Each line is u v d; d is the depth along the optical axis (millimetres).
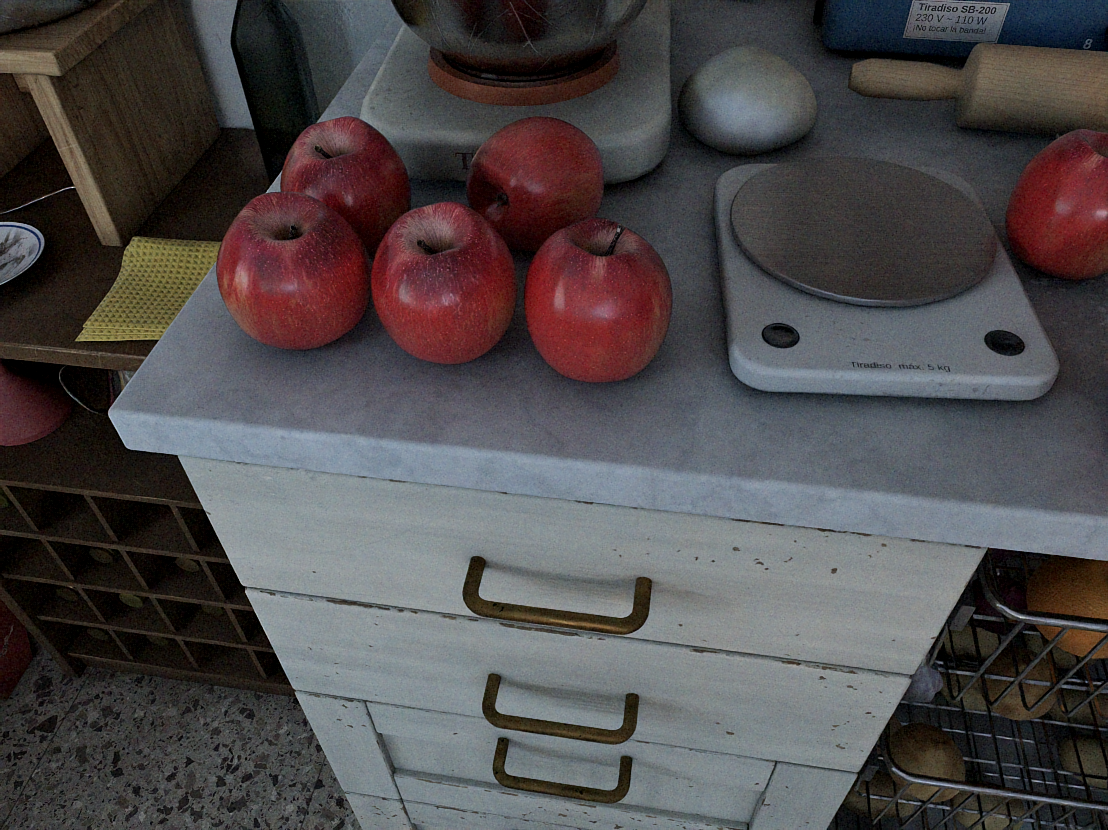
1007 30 667
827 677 556
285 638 639
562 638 575
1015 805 986
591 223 427
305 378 455
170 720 1269
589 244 425
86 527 1052
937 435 418
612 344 410
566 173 476
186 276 808
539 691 634
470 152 554
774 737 627
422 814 867
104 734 1257
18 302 798
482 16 512
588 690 621
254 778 1208
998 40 674
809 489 398
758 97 574
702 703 608
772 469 405
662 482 409
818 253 480
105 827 1166
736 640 542
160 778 1211
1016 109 589
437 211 432
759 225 500
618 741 592
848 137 619
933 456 409
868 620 504
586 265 399
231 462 495
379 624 601
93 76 788
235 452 446
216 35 949
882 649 523
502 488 432
